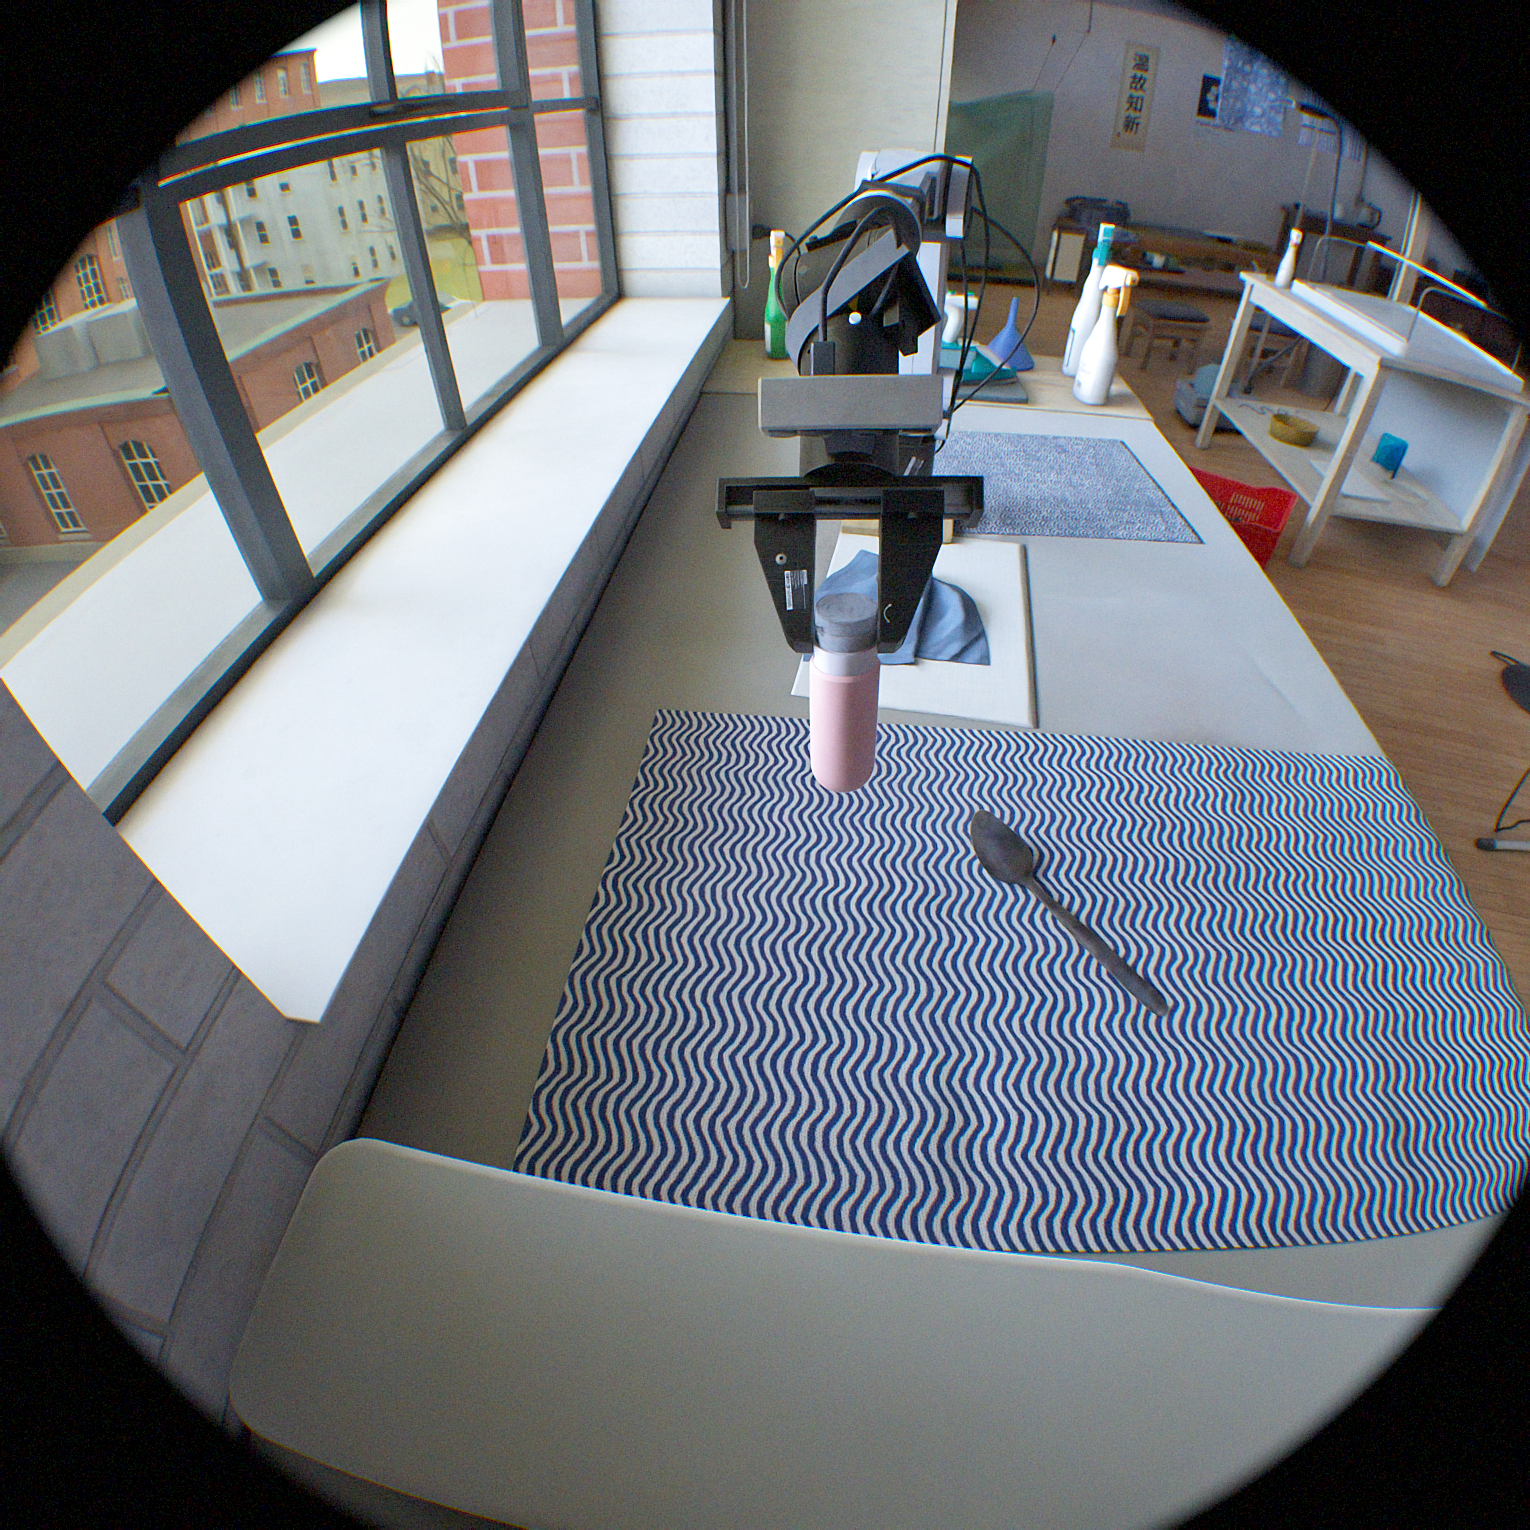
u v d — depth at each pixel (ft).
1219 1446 0.681
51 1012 0.748
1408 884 1.751
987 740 2.135
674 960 1.632
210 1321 0.968
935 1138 1.363
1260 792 1.986
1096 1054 1.474
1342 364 12.700
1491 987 1.526
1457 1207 1.193
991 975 1.605
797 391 1.171
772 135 4.407
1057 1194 1.285
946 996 1.571
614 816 1.933
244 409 1.756
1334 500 7.804
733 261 5.007
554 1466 0.694
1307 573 8.360
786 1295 0.825
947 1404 0.741
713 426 3.837
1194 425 11.506
